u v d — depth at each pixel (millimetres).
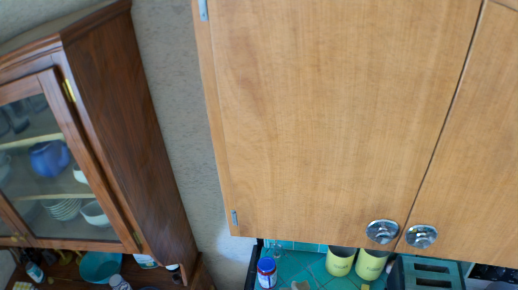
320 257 1395
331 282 1329
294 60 472
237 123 593
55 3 524
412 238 820
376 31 409
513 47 367
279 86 518
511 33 347
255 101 548
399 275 1133
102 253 1433
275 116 574
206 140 974
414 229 787
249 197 769
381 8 373
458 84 461
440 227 772
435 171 631
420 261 1163
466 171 614
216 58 476
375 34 413
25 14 521
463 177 629
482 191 650
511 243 774
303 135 605
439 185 661
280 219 825
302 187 724
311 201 759
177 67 755
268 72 496
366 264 1253
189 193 1188
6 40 577
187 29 657
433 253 862
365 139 594
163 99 846
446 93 478
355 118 557
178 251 1252
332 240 872
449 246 827
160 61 737
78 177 818
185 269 1352
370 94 510
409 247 855
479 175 615
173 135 961
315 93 523
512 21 328
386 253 1282
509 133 512
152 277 1423
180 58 731
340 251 1372
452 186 656
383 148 606
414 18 376
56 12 550
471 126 522
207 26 432
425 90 483
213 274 1672
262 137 618
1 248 1301
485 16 338
